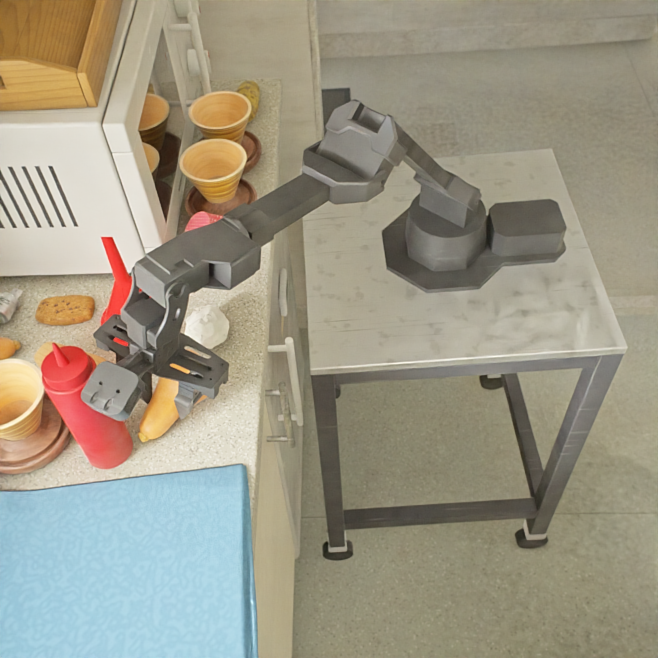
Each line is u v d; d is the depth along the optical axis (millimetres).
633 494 1800
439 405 1979
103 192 947
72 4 1015
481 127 2707
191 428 912
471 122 2728
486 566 1706
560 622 1626
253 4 1425
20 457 870
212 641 748
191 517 833
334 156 909
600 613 1634
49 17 997
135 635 757
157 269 734
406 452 1896
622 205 2419
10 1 1024
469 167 1399
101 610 775
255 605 772
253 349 984
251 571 794
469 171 1392
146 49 980
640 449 1874
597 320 1159
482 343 1141
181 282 736
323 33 2964
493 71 2917
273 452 1256
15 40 965
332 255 1273
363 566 1718
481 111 2765
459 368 1147
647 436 1895
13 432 837
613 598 1653
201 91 1356
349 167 898
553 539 1739
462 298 1200
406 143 952
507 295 1199
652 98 2755
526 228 1215
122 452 873
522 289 1205
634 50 2947
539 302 1187
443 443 1907
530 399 1978
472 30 2946
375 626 1635
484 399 1984
